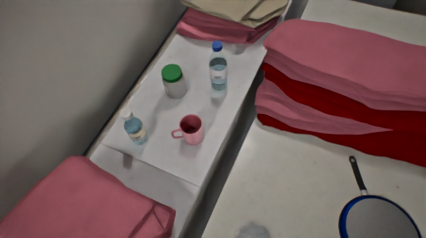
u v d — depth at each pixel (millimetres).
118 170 1046
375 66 988
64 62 955
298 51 1042
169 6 1420
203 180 1016
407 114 989
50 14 852
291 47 1053
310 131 1145
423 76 956
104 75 1154
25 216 801
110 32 1103
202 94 1184
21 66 826
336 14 1497
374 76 971
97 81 1129
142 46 1324
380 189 1074
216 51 1016
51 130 1004
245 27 1269
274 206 1060
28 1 784
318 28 1094
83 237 766
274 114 1165
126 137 1107
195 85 1207
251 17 1219
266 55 1152
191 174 1026
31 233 778
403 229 982
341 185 1086
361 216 1003
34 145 961
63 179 843
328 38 1059
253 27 1212
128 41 1220
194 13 1277
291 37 1077
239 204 1069
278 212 1050
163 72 1094
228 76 1221
